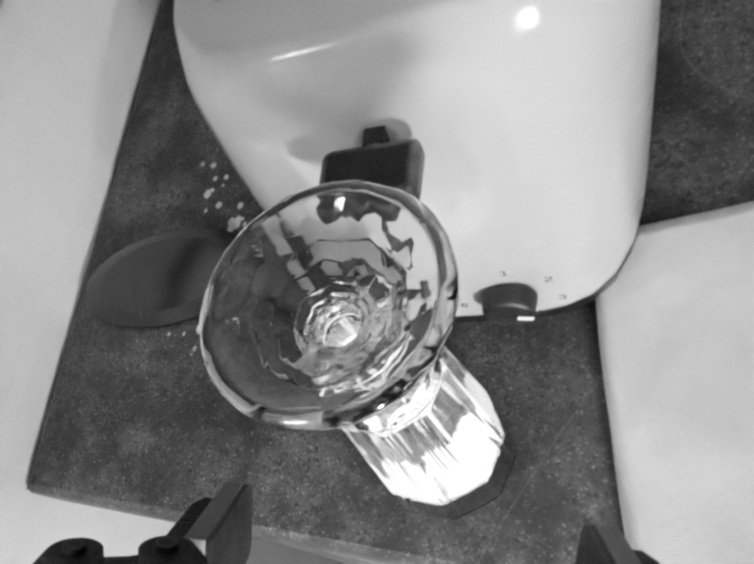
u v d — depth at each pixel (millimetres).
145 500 414
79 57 484
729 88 327
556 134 214
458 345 351
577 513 303
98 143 508
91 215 507
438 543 327
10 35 430
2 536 457
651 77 238
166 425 423
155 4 553
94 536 539
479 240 270
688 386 295
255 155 249
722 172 317
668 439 292
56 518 500
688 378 296
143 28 542
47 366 480
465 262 288
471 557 318
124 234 491
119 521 565
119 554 569
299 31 207
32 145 453
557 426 318
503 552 313
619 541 147
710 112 327
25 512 473
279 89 218
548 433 319
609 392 308
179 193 478
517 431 325
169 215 476
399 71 201
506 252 276
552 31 184
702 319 300
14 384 455
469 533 322
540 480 314
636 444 297
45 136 462
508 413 330
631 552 142
